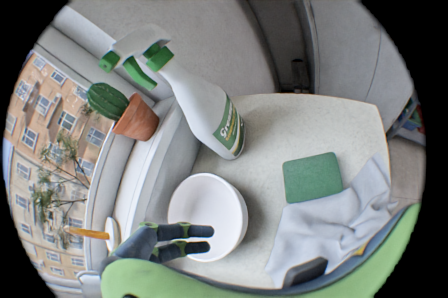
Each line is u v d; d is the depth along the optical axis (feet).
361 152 0.411
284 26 1.880
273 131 0.794
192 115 0.550
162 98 0.919
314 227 0.411
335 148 0.528
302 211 0.519
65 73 0.311
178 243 0.315
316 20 0.733
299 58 2.641
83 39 0.265
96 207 0.657
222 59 1.155
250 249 0.586
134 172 0.738
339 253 0.291
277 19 1.762
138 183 0.659
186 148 0.973
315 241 0.408
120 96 0.560
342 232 0.314
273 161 0.726
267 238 0.569
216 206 0.775
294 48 2.407
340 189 0.384
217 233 0.697
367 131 0.400
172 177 0.897
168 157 0.850
